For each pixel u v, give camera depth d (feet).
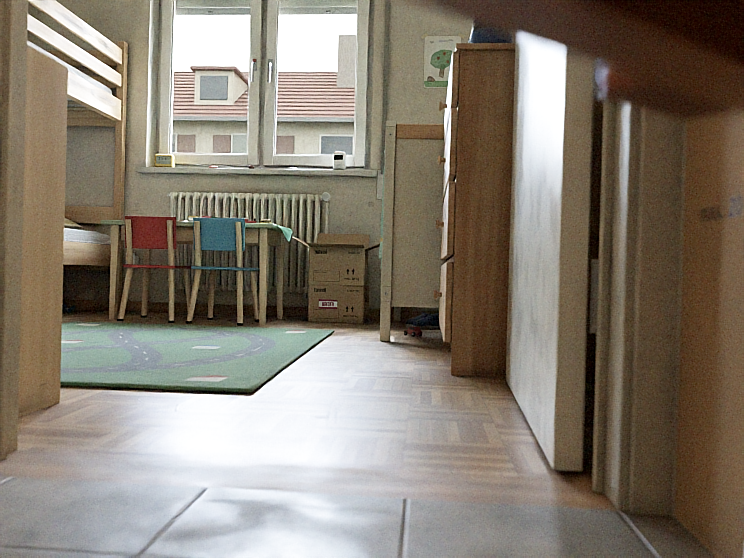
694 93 0.759
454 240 6.182
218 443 3.547
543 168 3.753
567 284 3.121
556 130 3.319
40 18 13.774
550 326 3.332
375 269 13.225
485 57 6.144
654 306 2.637
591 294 3.097
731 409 2.169
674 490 2.621
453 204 6.180
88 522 2.411
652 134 2.634
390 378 5.892
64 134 4.428
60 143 4.383
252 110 13.689
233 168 13.256
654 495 2.640
